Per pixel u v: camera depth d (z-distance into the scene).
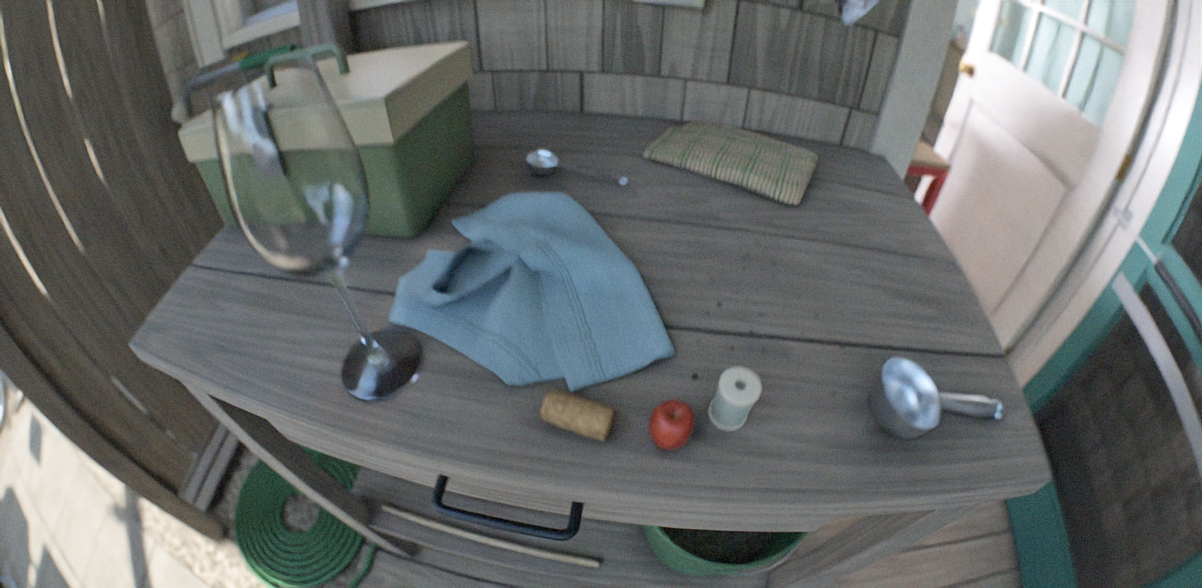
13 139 0.210
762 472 0.257
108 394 0.538
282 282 0.376
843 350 0.327
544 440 0.274
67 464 0.785
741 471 0.258
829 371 0.313
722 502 0.245
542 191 0.485
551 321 0.340
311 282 0.381
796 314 0.356
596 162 0.535
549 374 0.309
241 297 0.359
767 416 0.287
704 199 0.479
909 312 0.358
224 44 0.556
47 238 0.356
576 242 0.371
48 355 0.365
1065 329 0.825
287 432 0.383
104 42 0.381
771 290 0.377
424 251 0.409
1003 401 0.279
